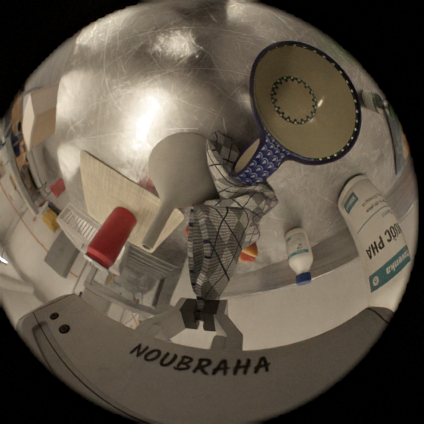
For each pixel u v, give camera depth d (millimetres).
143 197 245
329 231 199
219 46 59
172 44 60
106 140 167
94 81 86
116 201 275
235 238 105
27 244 1848
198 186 150
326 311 159
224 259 90
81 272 3044
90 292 385
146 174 206
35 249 2085
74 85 79
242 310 400
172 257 431
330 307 156
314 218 190
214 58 73
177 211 253
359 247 87
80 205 350
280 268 302
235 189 149
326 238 216
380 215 53
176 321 64
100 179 234
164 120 138
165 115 133
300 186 159
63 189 1681
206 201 170
